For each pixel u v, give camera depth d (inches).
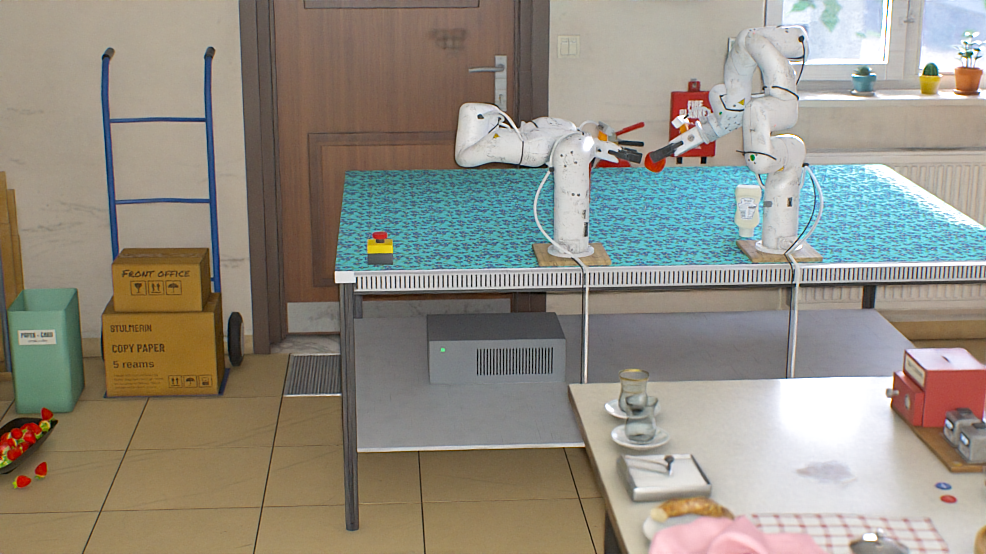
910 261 159.64
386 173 203.04
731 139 218.32
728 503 101.09
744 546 91.34
